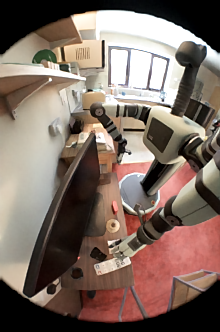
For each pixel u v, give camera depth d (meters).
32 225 0.262
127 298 0.381
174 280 0.432
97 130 0.827
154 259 0.650
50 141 0.487
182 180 1.316
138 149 1.804
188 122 0.262
